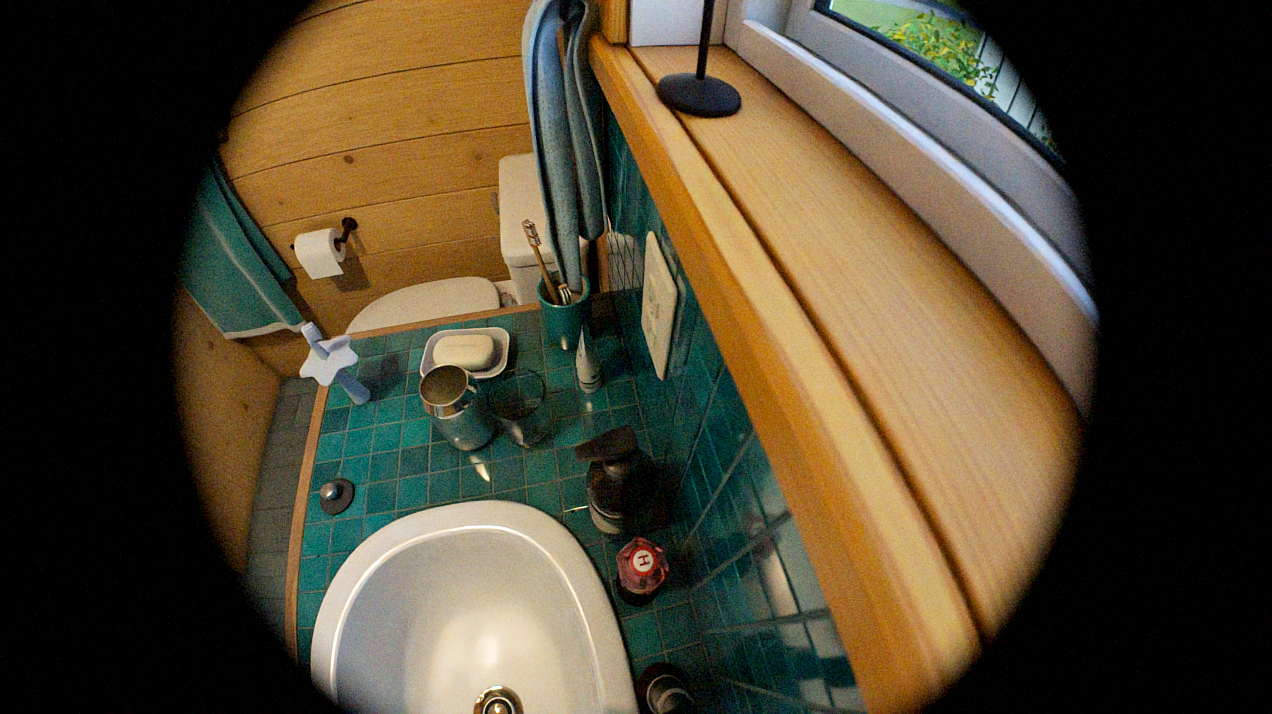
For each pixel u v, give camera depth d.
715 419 0.252
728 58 0.318
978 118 0.176
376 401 0.554
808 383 0.128
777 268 0.168
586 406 0.558
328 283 1.239
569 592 0.413
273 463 1.296
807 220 0.181
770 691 0.227
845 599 0.105
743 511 0.229
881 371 0.132
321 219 1.070
